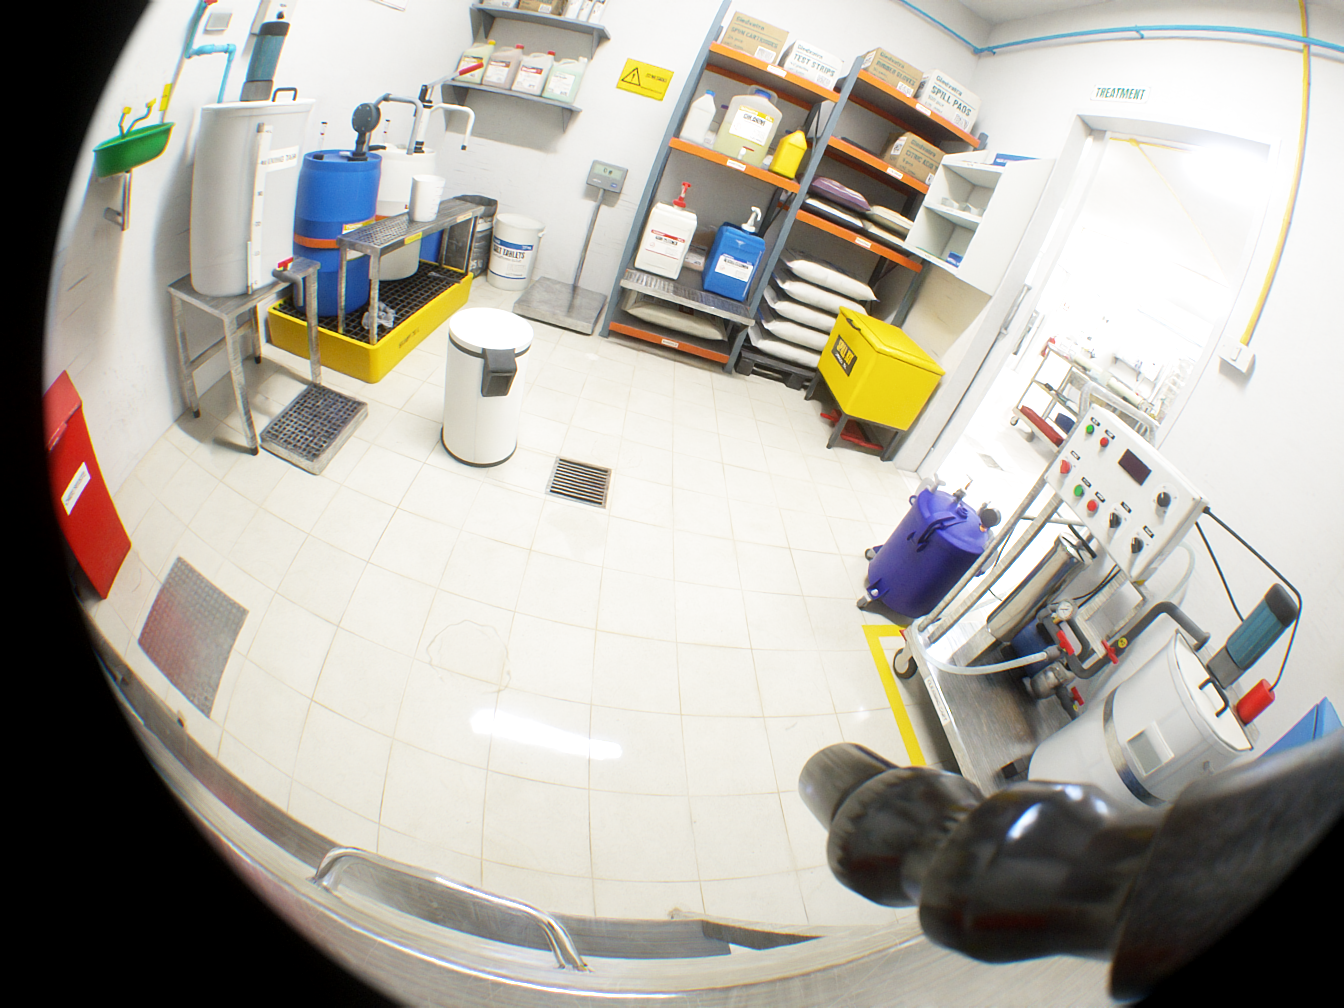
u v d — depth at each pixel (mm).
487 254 2365
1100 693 912
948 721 869
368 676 543
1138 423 3086
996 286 1930
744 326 2377
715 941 277
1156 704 486
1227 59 717
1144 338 6967
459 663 703
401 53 1248
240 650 337
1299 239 588
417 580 810
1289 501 565
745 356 2577
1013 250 1854
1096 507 741
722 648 1055
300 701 378
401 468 1052
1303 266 583
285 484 740
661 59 2154
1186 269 4250
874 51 1946
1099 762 517
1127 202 3829
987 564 1202
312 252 1015
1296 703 285
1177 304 6156
